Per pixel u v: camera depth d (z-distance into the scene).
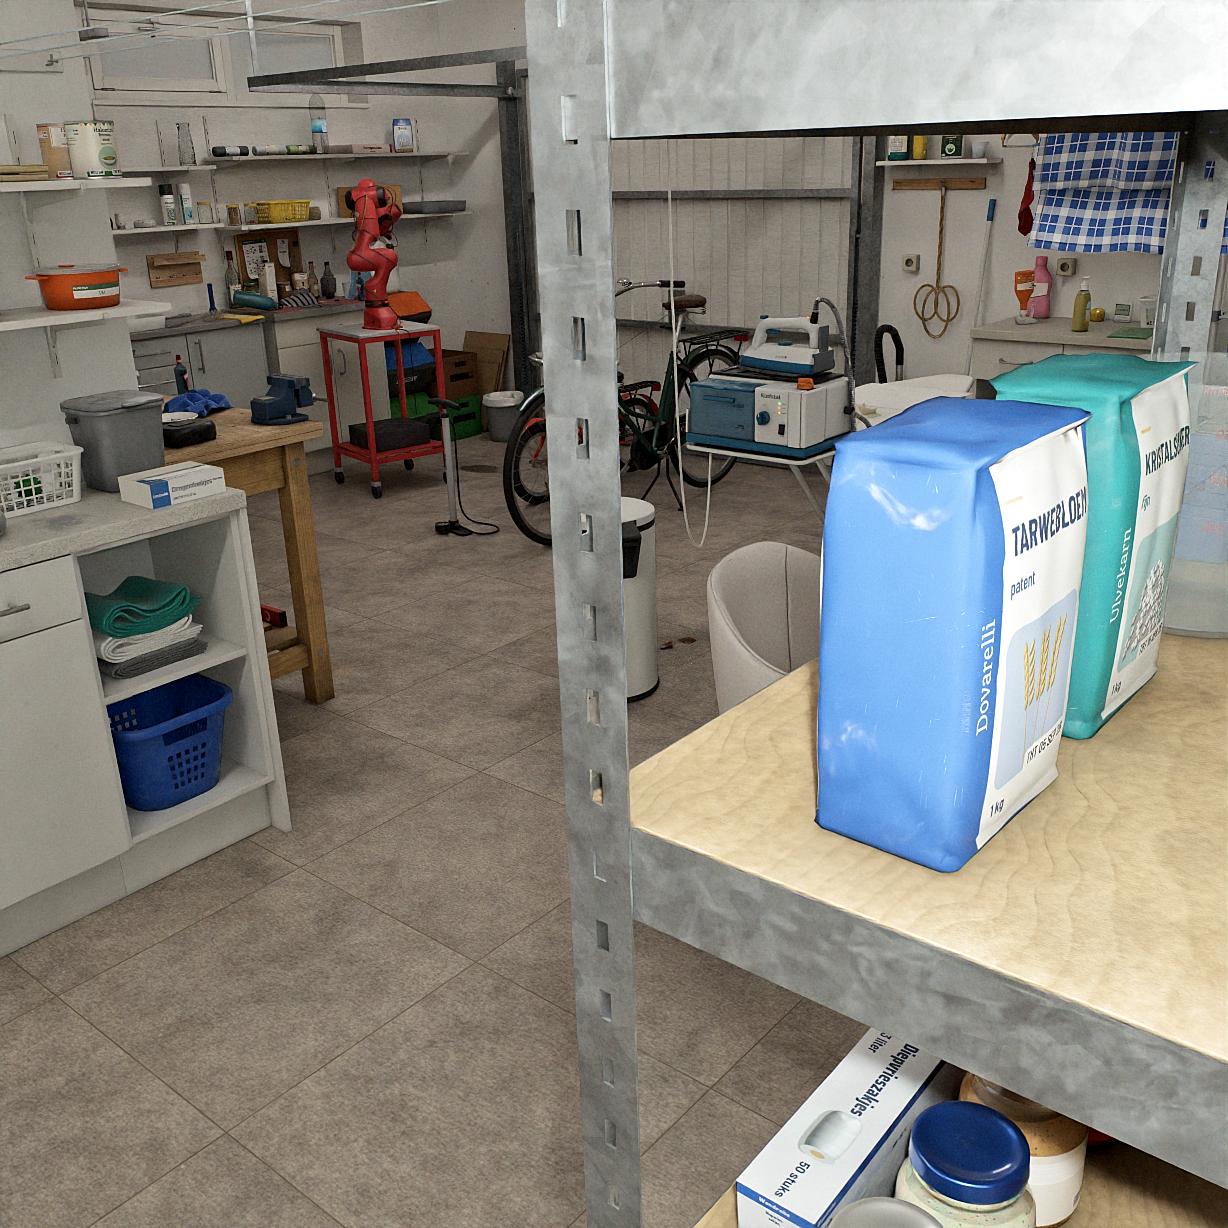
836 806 0.497
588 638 0.524
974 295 5.695
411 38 7.190
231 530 2.852
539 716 3.756
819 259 6.125
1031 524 0.450
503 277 7.582
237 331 6.214
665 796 0.540
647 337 6.966
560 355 0.463
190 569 3.028
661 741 3.569
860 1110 0.710
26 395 2.837
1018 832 0.503
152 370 5.902
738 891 0.488
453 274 7.811
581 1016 0.576
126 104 5.953
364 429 6.366
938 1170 0.615
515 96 6.989
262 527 5.842
